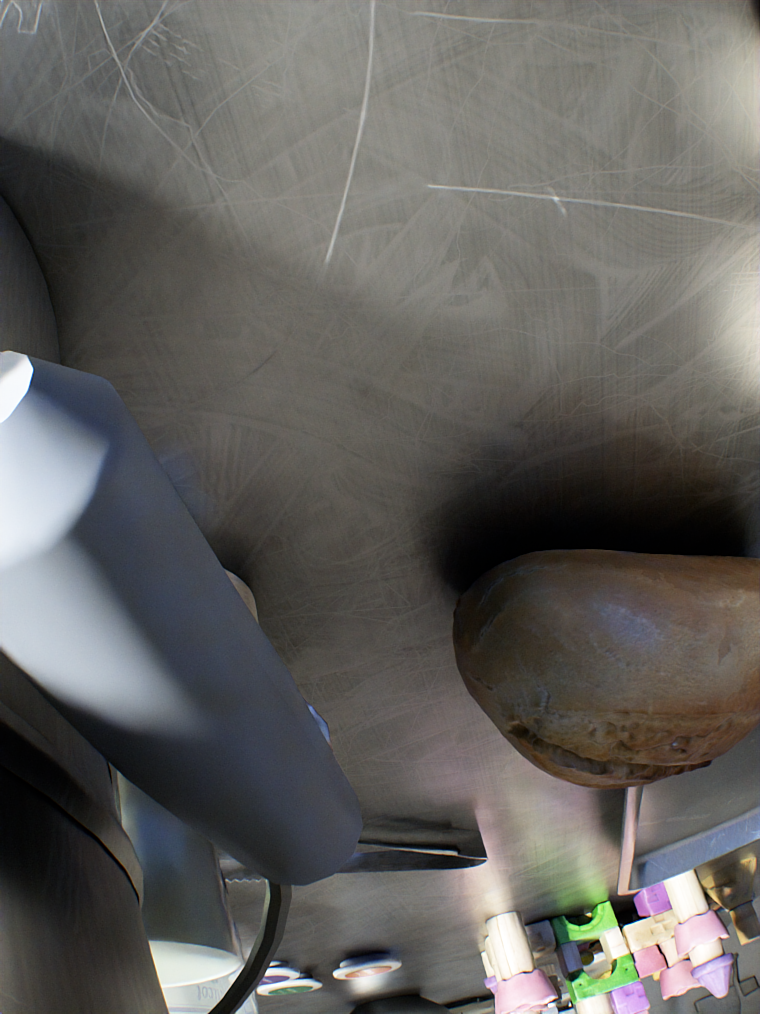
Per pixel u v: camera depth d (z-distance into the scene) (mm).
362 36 150
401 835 447
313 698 329
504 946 680
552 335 220
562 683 246
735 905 833
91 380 55
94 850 85
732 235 205
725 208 198
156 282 183
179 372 203
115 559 53
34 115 145
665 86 169
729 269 214
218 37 144
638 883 648
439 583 289
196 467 227
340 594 282
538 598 253
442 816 460
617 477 269
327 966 741
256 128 161
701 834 656
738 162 188
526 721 258
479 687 269
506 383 229
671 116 176
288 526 252
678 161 186
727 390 250
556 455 255
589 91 168
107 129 153
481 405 233
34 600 51
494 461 251
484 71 161
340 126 165
